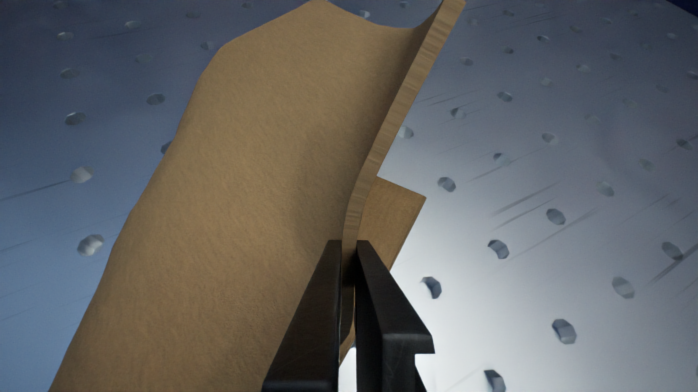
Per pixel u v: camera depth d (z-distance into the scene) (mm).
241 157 146
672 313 166
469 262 171
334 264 58
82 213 168
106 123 202
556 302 164
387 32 153
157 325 102
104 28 254
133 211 143
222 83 182
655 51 307
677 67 295
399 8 310
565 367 147
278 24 209
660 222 197
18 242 157
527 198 198
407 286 161
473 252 175
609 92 265
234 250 122
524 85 260
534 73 271
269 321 107
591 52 297
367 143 118
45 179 177
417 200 126
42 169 180
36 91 212
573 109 249
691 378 149
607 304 165
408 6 319
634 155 227
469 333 152
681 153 232
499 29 305
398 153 209
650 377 148
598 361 150
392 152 209
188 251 119
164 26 262
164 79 228
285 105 157
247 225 128
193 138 159
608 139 234
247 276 116
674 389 146
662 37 324
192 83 228
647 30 329
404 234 125
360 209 78
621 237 188
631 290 172
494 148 219
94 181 179
